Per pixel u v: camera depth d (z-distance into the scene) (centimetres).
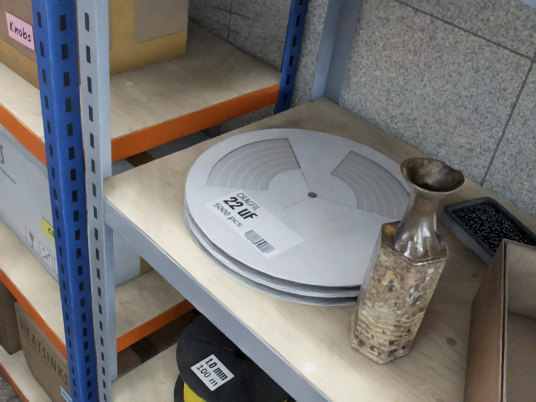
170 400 108.1
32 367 155.7
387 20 97.7
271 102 113.4
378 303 60.0
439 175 55.9
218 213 75.1
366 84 105.2
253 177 82.4
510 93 87.5
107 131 78.7
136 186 82.0
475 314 68.5
